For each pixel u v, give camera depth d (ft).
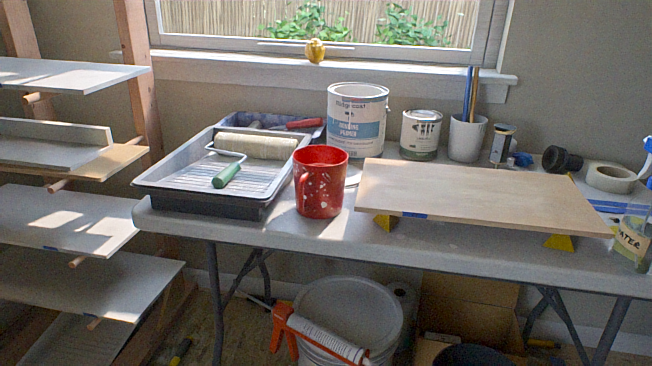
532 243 2.854
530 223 2.684
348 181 3.567
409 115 4.040
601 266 2.644
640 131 4.139
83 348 5.019
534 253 2.751
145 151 4.073
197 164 3.754
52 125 4.022
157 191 3.012
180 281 5.536
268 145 3.821
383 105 3.832
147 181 3.106
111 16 4.650
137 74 3.771
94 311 4.146
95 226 4.167
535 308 4.730
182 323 5.431
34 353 4.847
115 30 4.710
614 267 2.639
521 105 4.243
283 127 4.677
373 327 3.803
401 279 5.414
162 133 5.159
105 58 4.878
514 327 4.745
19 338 4.981
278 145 3.808
